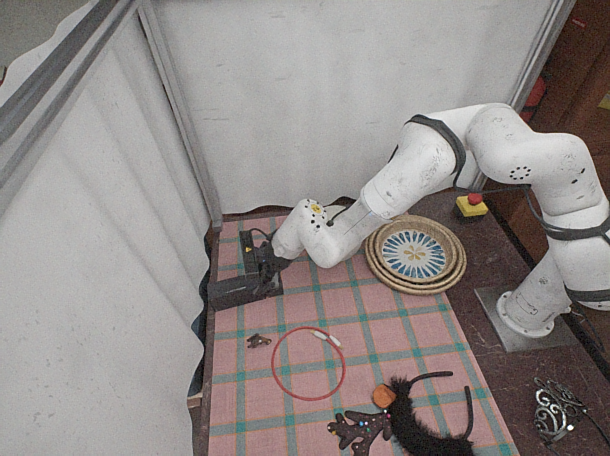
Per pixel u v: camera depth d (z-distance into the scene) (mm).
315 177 1048
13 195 248
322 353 802
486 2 724
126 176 535
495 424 690
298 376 770
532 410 705
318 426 702
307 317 865
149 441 508
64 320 367
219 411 729
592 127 1314
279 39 738
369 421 692
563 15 726
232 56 765
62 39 413
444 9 734
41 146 284
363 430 683
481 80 870
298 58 778
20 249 320
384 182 565
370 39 764
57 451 332
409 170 532
